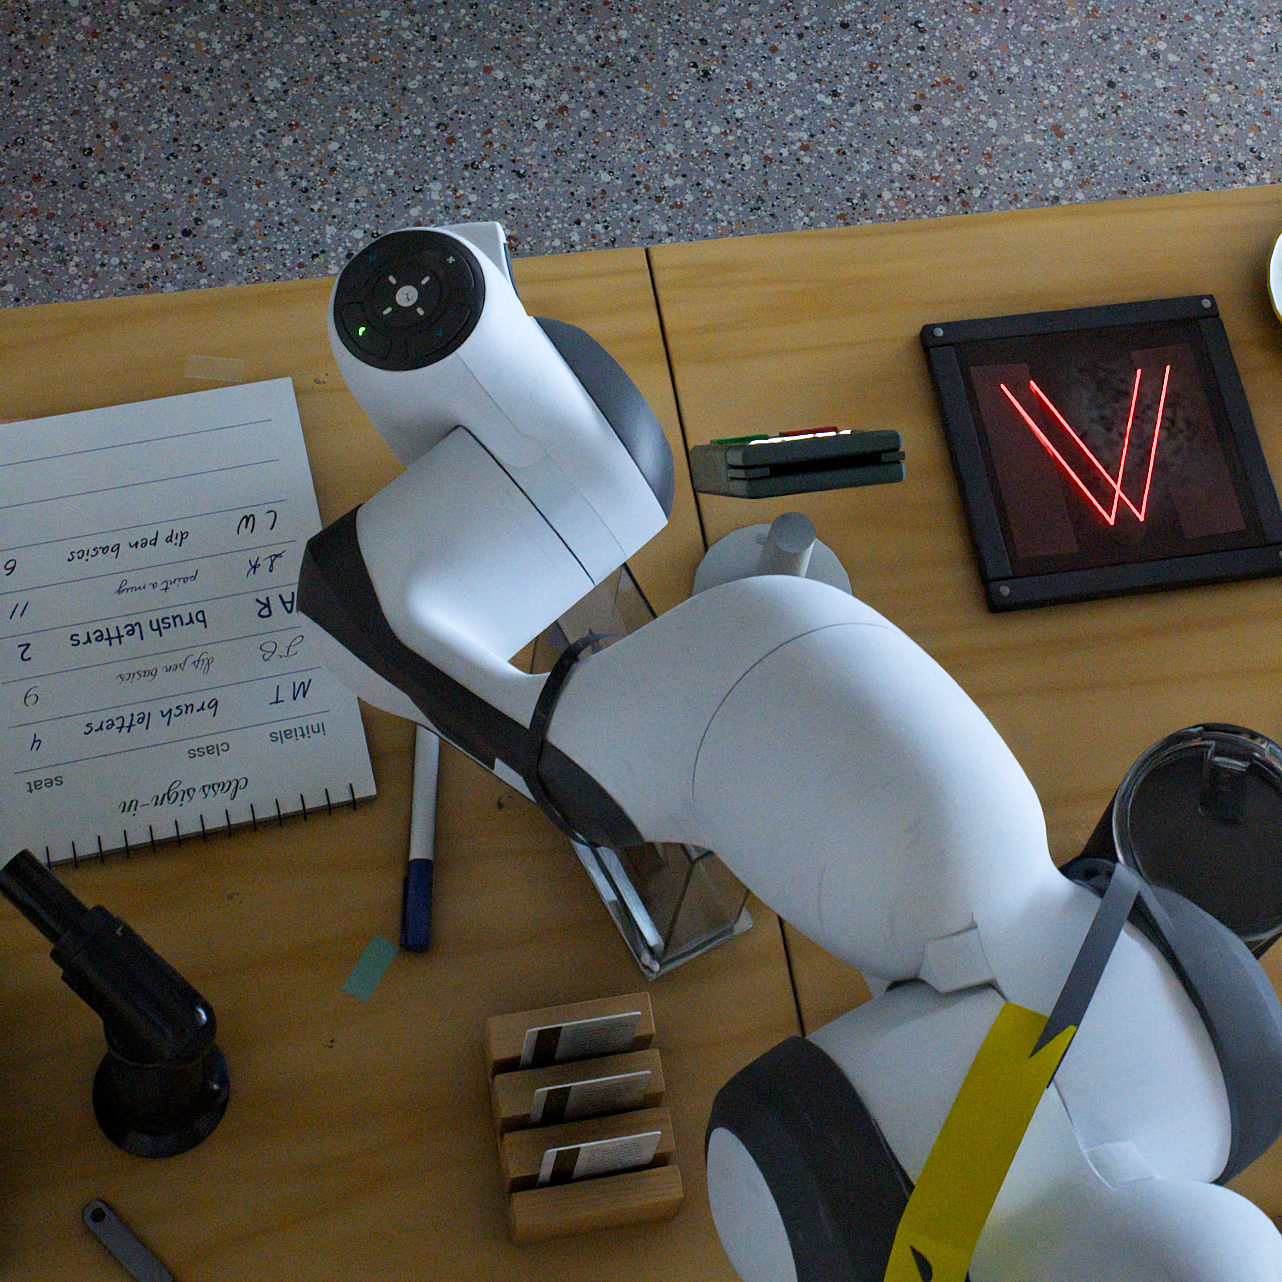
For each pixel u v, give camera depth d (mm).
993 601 1567
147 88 2766
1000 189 2848
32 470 1529
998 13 2965
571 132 2810
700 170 2808
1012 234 1711
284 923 1428
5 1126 1358
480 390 1242
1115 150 2894
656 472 1270
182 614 1498
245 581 1513
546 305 1638
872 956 996
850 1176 939
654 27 2892
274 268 2680
